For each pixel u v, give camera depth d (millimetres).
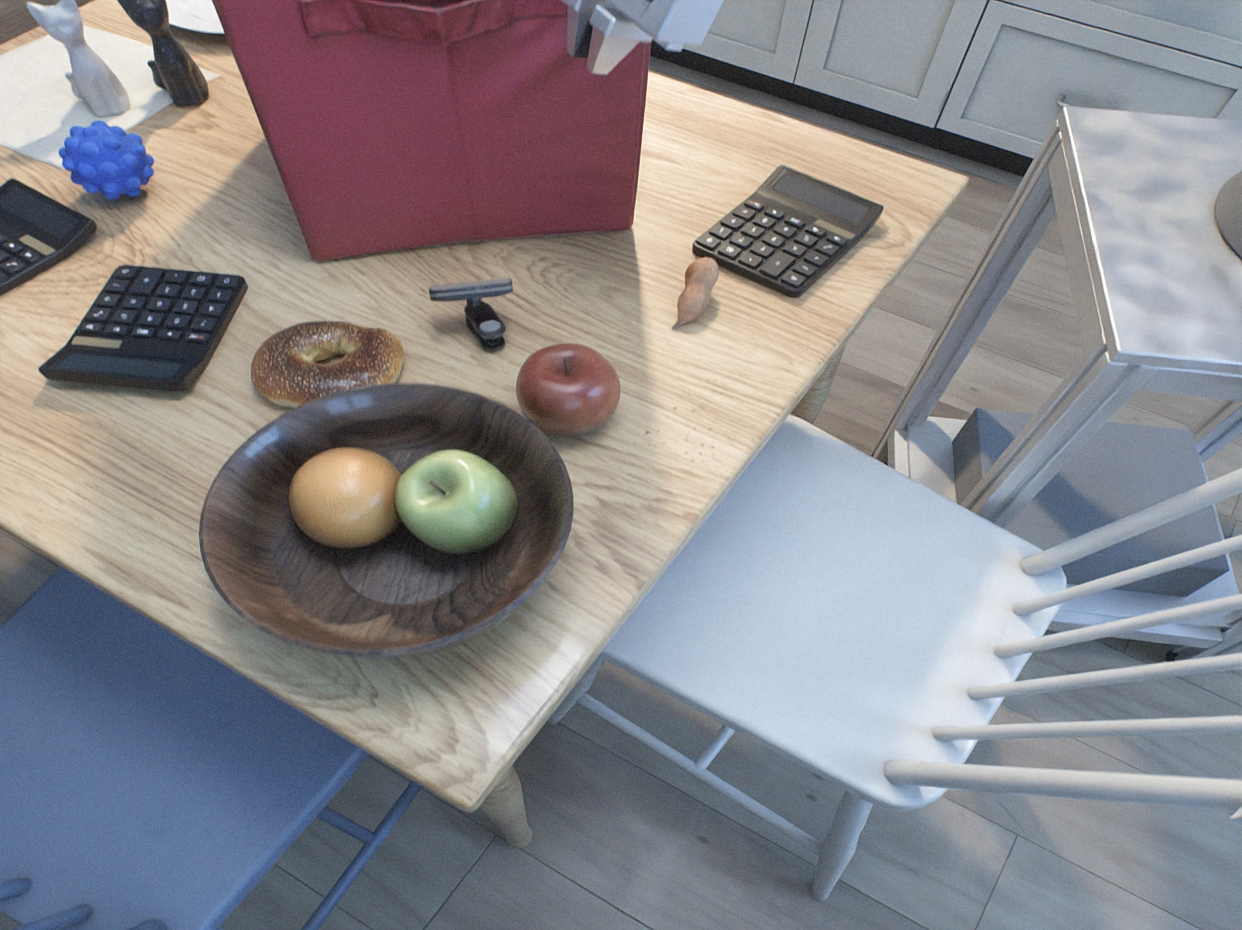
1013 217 1025
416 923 1126
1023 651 846
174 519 611
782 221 786
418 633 542
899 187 831
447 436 612
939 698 853
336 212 707
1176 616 694
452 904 1139
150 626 878
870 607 907
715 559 935
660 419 669
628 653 873
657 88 913
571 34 533
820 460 1010
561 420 614
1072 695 1316
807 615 900
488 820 1198
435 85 625
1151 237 814
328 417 587
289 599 550
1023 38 1711
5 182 779
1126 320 753
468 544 550
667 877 1163
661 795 1222
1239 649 1240
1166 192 851
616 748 1257
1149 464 1258
